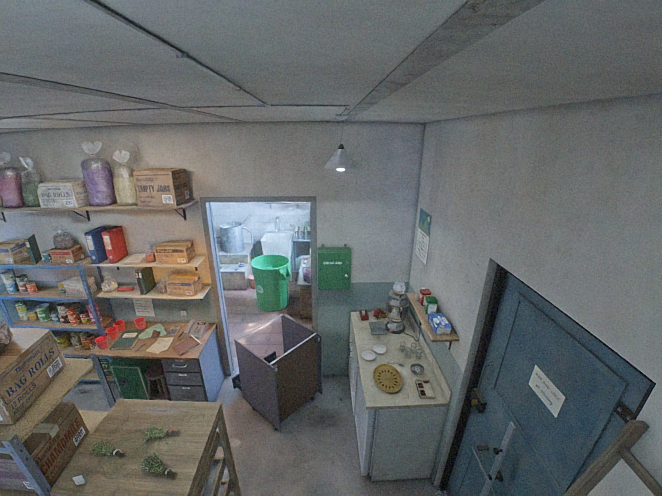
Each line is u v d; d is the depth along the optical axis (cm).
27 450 103.0
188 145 254.5
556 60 48.8
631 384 83.5
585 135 93.1
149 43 43.1
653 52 38.6
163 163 259.0
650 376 70.3
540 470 120.9
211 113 167.0
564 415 110.2
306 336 295.8
